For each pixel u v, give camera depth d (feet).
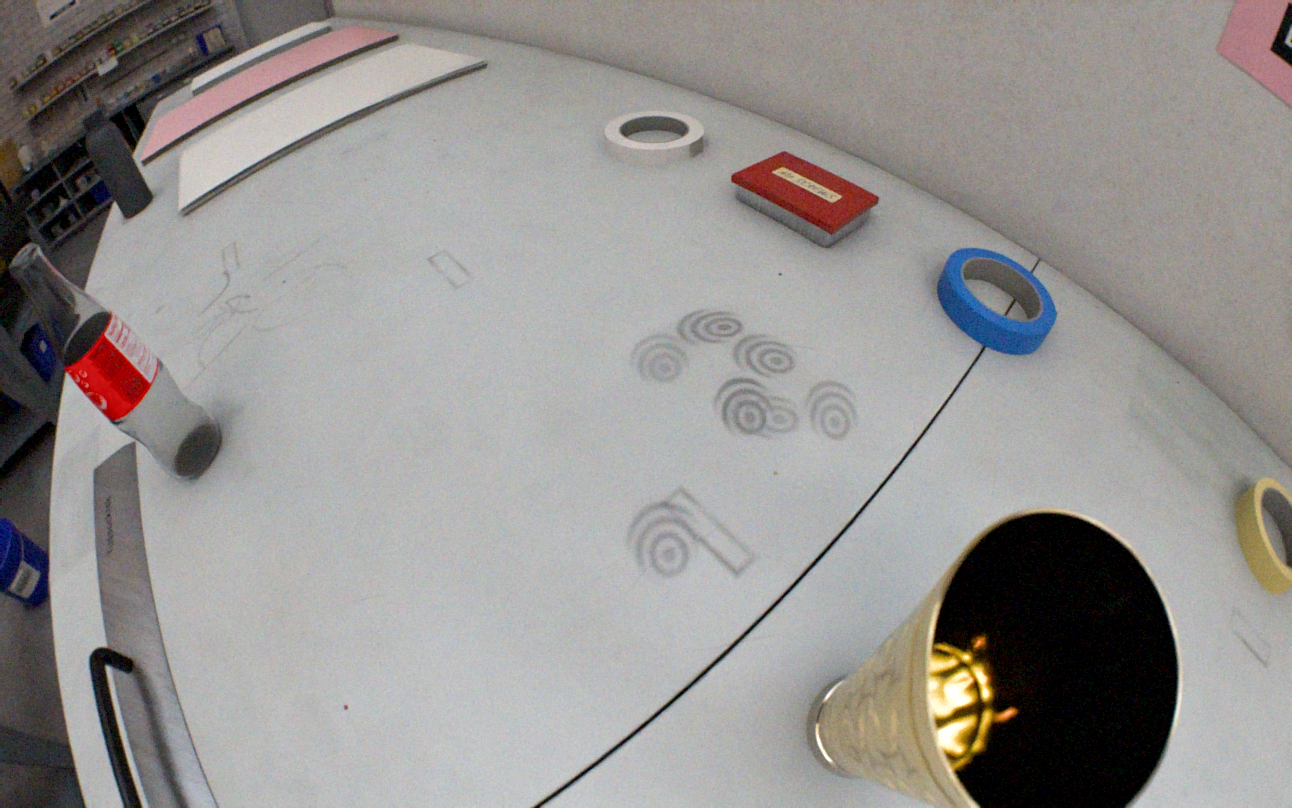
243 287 1.466
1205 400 1.017
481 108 2.239
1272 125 0.562
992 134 1.341
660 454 1.025
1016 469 0.951
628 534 0.921
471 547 0.908
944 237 1.478
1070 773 0.287
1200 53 0.650
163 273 1.607
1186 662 0.602
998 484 0.933
